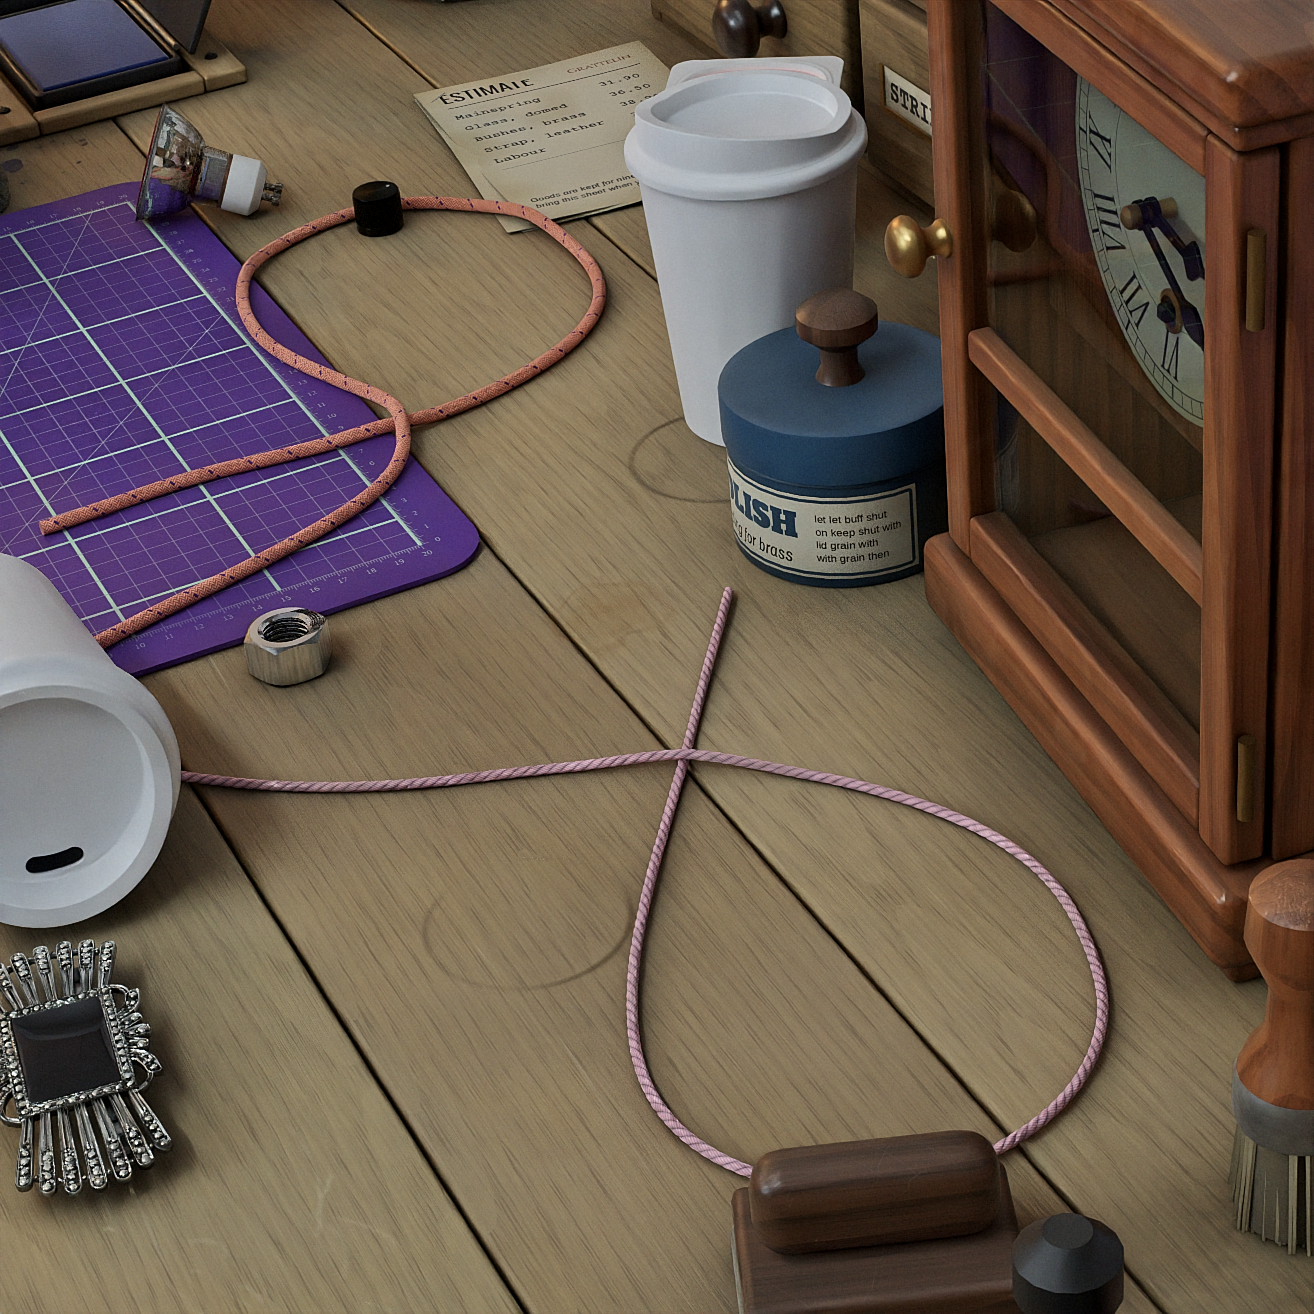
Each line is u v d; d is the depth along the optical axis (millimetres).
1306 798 799
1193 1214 753
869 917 859
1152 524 800
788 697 950
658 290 1182
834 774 915
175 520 1066
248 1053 834
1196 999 818
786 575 1003
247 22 1444
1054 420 848
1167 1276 737
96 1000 835
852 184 1037
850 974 839
